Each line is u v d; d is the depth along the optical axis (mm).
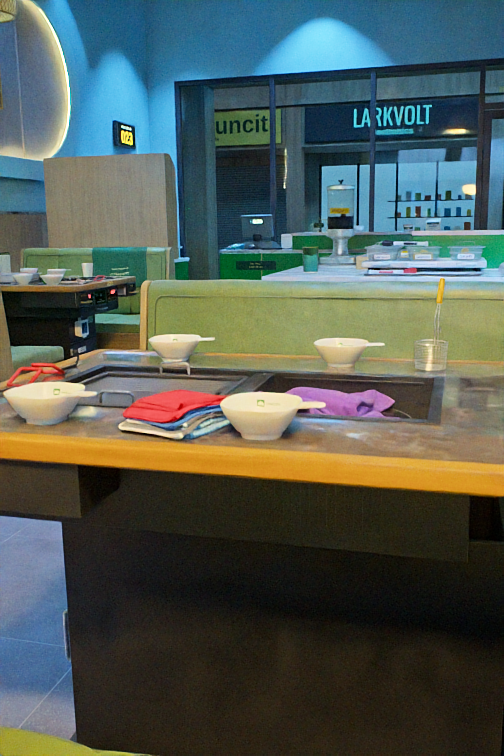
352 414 1300
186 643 1367
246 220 6633
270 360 1725
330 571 1263
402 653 1257
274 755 1364
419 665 1253
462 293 2273
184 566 1337
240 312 2464
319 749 1337
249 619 1323
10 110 5602
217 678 1364
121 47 7373
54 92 6164
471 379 1480
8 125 5585
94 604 1405
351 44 7387
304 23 7465
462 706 1247
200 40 7771
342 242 4563
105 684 1434
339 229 4508
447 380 1474
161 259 5450
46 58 6027
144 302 2555
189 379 1596
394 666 1266
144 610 1378
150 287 2550
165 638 1377
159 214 5538
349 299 2371
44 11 5879
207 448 1044
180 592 1349
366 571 1246
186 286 2516
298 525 1175
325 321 2392
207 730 1392
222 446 1055
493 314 2252
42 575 2309
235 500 1196
